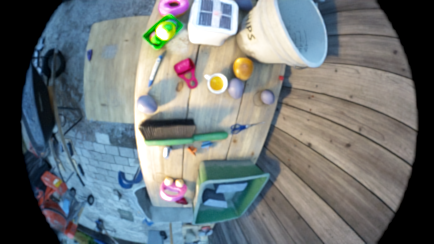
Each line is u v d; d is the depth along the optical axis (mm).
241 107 460
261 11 176
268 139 628
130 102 957
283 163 496
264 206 544
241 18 321
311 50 250
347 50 188
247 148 554
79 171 825
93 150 933
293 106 499
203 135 418
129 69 838
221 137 433
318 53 226
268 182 568
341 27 172
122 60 774
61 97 507
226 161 526
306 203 315
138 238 2124
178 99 377
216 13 213
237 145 527
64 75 453
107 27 542
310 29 221
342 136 244
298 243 248
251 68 353
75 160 820
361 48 129
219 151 508
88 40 487
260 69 423
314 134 361
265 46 249
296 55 188
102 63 687
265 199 553
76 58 486
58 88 441
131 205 1441
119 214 1456
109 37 608
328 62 282
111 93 844
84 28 382
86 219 1183
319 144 333
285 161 487
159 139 359
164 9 216
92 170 990
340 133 252
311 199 301
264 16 169
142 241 2294
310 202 300
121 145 1073
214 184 530
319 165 316
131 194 1343
